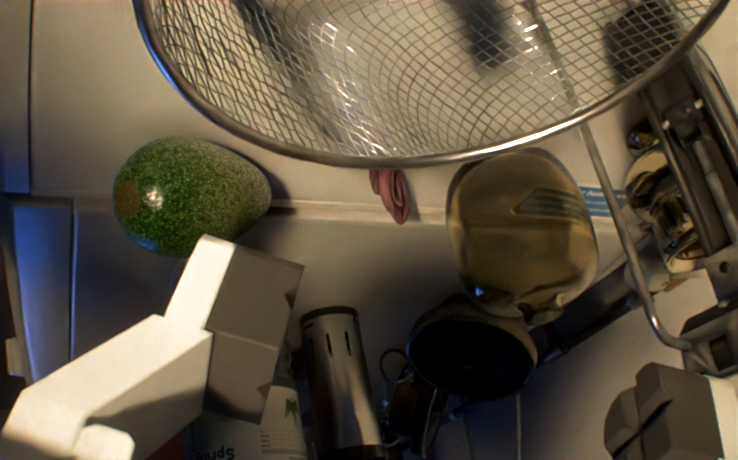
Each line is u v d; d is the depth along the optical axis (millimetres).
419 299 714
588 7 373
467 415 1145
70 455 64
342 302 684
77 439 66
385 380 960
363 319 735
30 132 382
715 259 304
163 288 589
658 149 460
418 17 361
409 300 711
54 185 428
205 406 93
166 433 88
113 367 74
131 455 66
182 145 372
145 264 545
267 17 311
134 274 557
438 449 1225
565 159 518
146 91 371
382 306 712
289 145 278
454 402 1184
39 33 315
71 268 532
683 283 748
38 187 426
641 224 649
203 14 331
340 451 622
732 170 316
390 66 393
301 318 697
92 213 464
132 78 360
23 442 63
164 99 380
